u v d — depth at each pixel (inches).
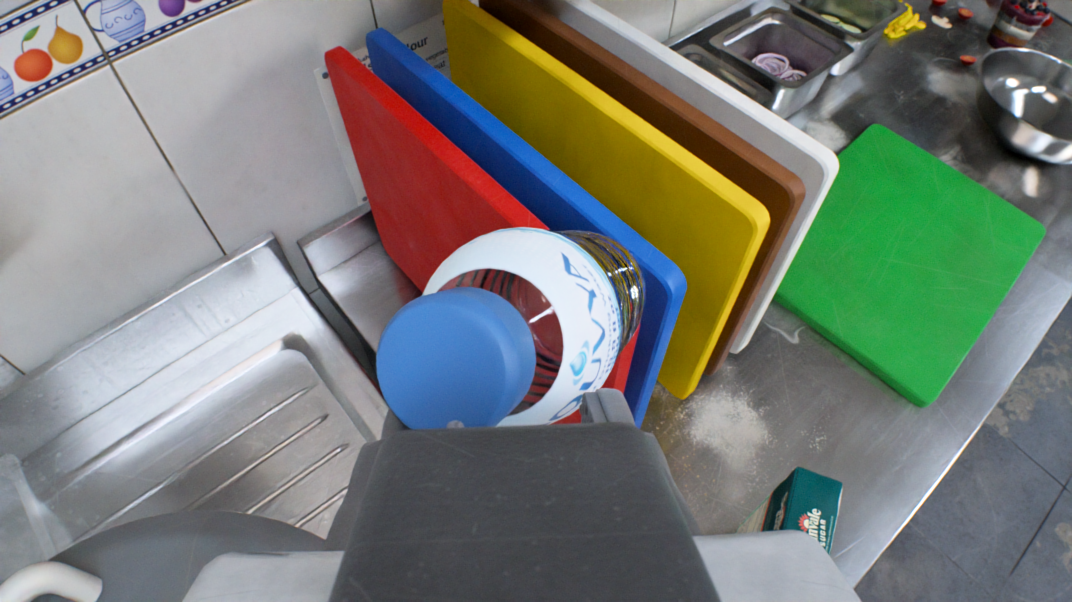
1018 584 54.21
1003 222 33.03
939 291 30.37
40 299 23.46
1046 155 34.24
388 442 2.76
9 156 19.39
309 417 27.83
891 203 33.75
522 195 20.04
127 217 24.00
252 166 26.52
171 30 20.60
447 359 5.23
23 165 19.91
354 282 31.72
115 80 20.37
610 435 2.79
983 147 37.57
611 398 6.32
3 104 18.25
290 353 29.70
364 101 21.66
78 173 21.50
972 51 43.68
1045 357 68.18
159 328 27.25
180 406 27.93
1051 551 55.76
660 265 16.55
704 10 41.20
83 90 19.82
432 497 2.35
